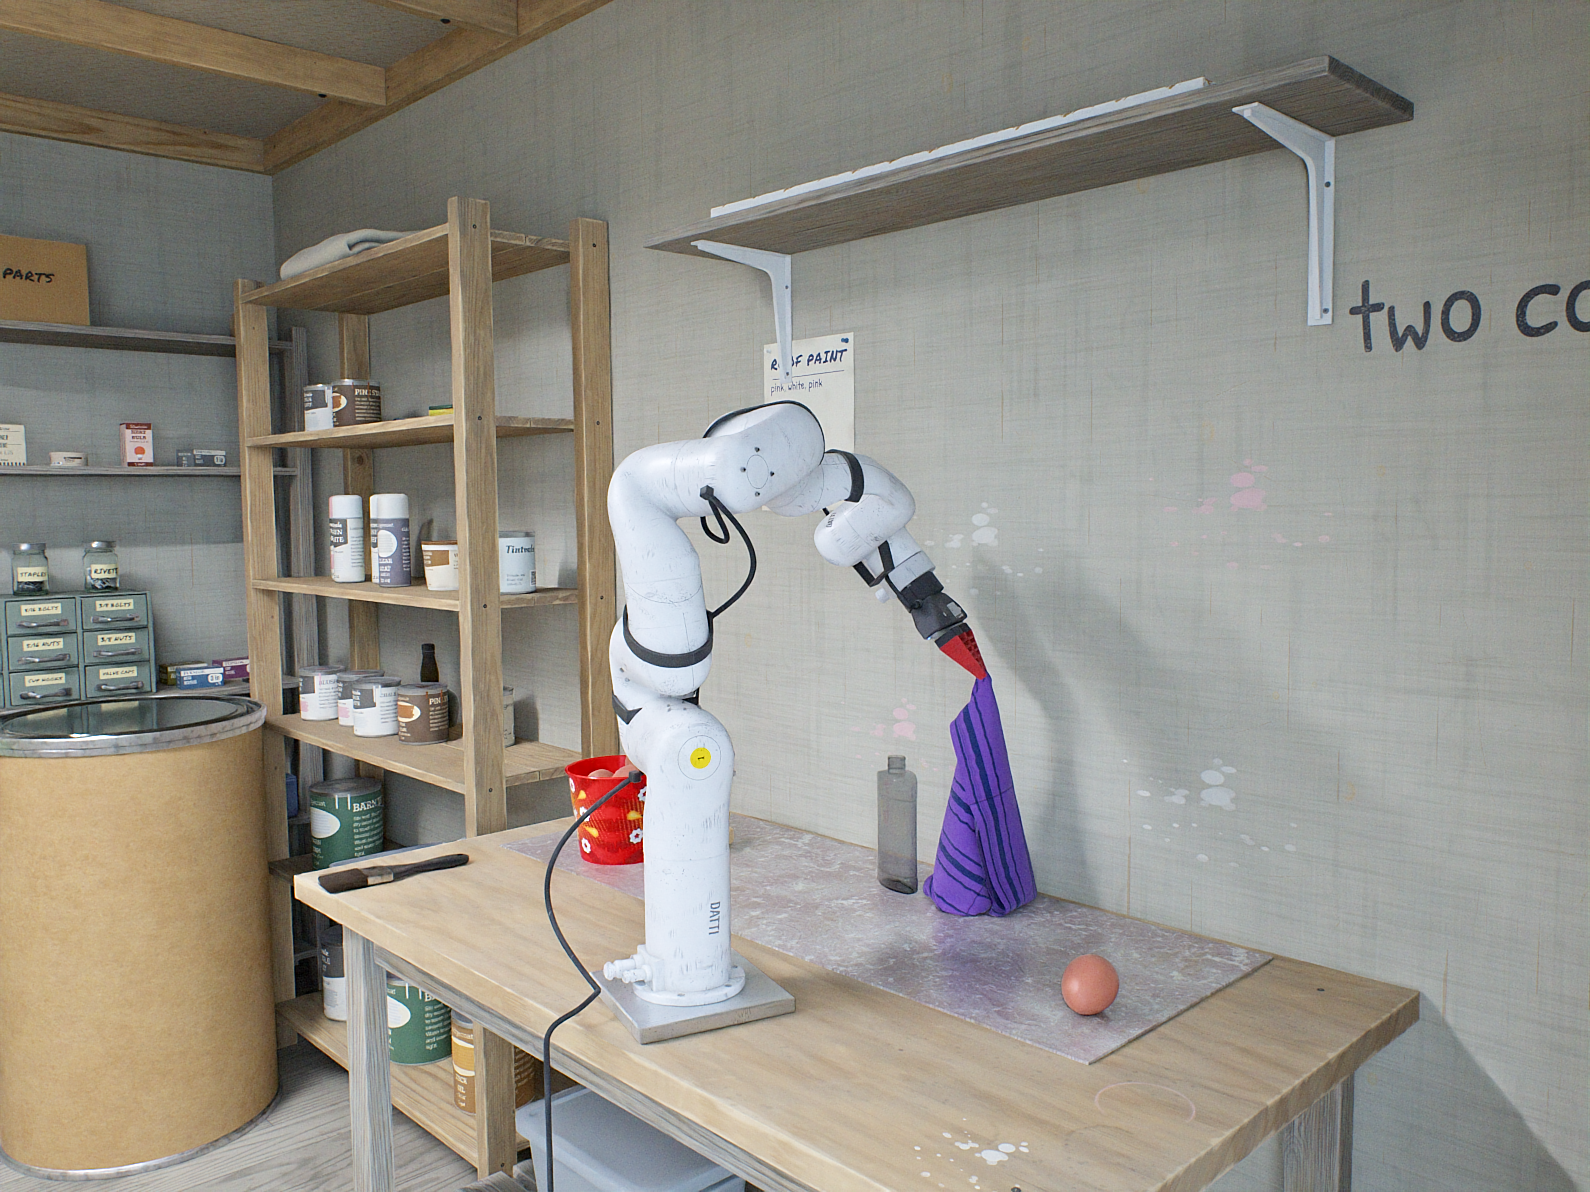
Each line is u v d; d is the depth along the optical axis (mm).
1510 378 1292
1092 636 1680
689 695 1459
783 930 1605
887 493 1576
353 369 3165
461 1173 2521
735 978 1383
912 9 1841
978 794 1658
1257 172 1476
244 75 2748
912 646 1914
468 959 1523
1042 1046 1257
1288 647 1483
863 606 1984
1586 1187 1282
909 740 1930
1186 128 1369
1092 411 1660
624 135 2366
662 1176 1758
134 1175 2518
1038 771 1757
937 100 1818
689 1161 1798
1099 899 1695
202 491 3501
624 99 2360
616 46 2369
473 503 2243
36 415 3208
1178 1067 1213
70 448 3266
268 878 2833
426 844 2983
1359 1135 1453
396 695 2798
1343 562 1430
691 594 1327
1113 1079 1189
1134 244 1600
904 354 1892
